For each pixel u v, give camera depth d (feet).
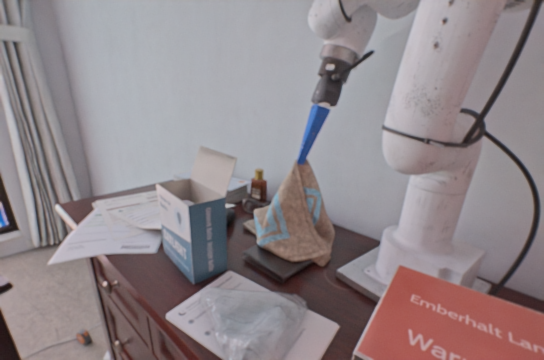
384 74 1.879
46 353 4.313
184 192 1.848
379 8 1.385
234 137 3.085
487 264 1.745
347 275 1.612
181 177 2.919
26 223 6.858
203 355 1.153
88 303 5.340
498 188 1.615
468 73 0.895
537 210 1.303
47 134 6.370
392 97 1.098
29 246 7.001
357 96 2.041
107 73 5.013
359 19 1.528
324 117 1.715
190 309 1.386
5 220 6.809
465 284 1.344
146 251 1.878
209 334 1.247
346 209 2.341
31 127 6.166
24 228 6.855
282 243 1.813
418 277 0.887
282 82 2.463
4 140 6.160
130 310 2.211
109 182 6.491
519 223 1.590
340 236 2.169
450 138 1.025
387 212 2.104
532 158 1.485
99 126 6.002
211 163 1.682
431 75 0.941
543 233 1.530
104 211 2.437
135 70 4.265
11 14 5.485
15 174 6.454
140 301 1.473
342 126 2.180
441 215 1.333
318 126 1.755
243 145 3.017
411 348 0.634
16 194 6.565
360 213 2.261
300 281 1.630
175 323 1.302
